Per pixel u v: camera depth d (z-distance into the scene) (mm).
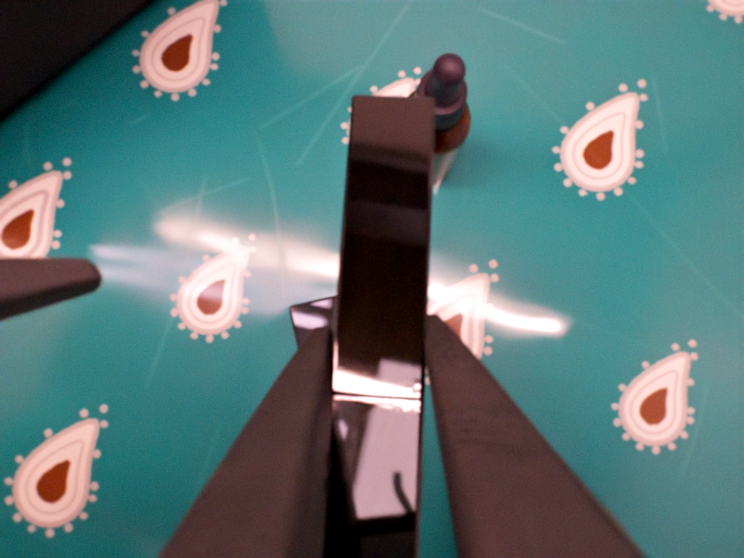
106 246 280
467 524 63
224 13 291
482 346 272
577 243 277
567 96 284
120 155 284
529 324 273
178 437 270
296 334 166
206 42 290
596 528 59
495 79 285
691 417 268
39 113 287
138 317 276
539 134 282
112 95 288
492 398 83
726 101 282
